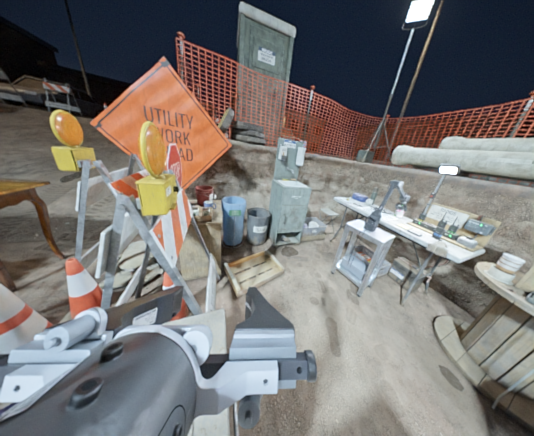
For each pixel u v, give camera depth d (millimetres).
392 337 1259
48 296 1159
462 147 2395
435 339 1296
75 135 892
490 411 927
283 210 1988
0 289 610
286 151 2059
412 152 2651
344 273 1716
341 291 1629
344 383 954
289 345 87
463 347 1223
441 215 1655
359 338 1215
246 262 1814
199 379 68
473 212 1818
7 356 78
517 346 964
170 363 60
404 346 1207
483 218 1388
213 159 1817
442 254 1248
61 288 1228
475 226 1398
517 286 986
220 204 1760
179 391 57
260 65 2975
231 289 1455
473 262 1748
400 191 1618
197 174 1813
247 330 96
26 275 1280
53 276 1308
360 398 902
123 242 699
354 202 2325
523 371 951
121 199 516
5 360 76
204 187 1715
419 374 1051
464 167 2100
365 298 1591
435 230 1454
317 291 1584
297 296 1493
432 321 1452
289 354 85
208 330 77
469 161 2035
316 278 1752
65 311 1086
